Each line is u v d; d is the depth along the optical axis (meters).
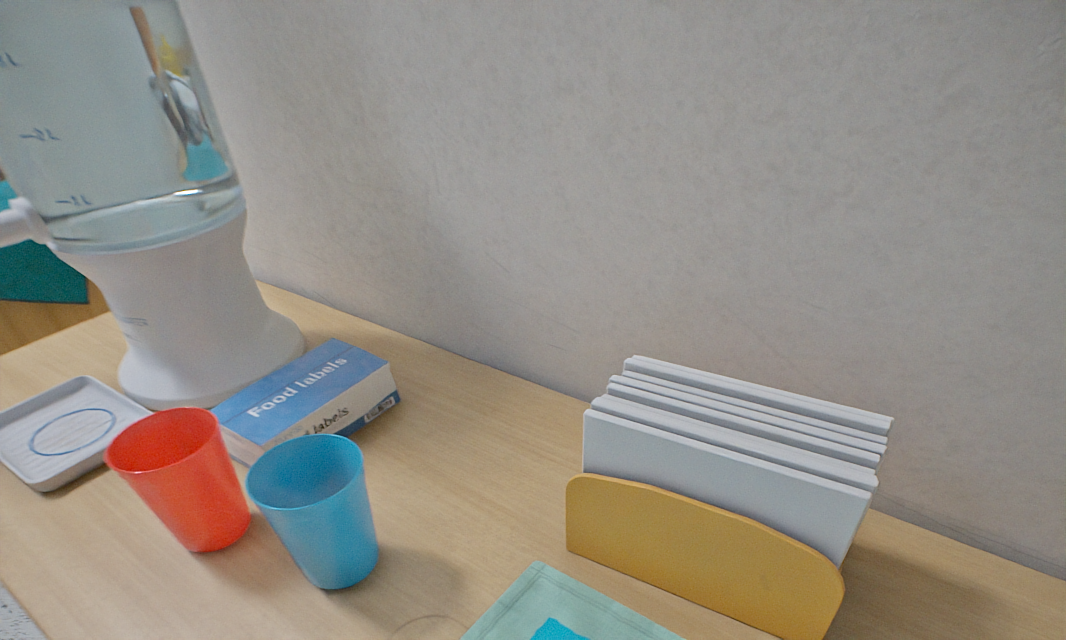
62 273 0.949
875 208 0.346
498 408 0.563
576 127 0.428
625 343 0.512
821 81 0.328
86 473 0.529
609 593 0.401
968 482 0.402
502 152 0.478
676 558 0.373
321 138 0.597
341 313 0.726
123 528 0.475
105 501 0.500
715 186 0.393
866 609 0.380
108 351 0.692
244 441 0.484
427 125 0.508
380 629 0.391
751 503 0.326
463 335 0.638
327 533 0.368
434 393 0.588
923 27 0.291
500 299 0.573
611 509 0.377
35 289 0.929
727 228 0.404
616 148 0.419
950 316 0.354
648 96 0.387
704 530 0.346
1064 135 0.283
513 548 0.435
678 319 0.467
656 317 0.478
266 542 0.455
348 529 0.377
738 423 0.333
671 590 0.395
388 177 0.571
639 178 0.421
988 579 0.391
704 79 0.361
